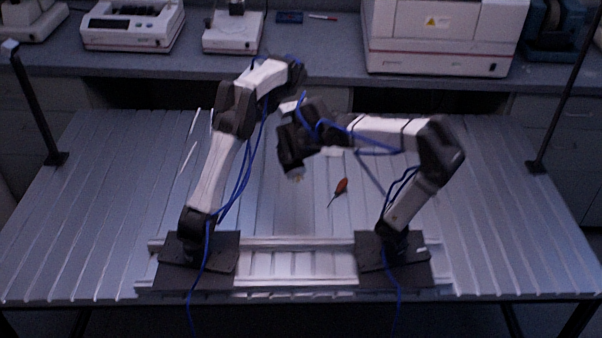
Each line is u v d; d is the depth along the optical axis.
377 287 1.221
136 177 1.533
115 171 1.548
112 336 1.960
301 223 1.421
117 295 1.215
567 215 1.506
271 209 1.458
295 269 1.295
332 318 2.076
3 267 1.250
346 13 2.279
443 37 1.746
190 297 1.213
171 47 1.903
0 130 1.991
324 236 1.348
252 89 1.163
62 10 2.024
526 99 1.934
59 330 1.968
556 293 1.284
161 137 1.693
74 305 1.209
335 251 1.349
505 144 1.770
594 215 2.379
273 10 2.261
